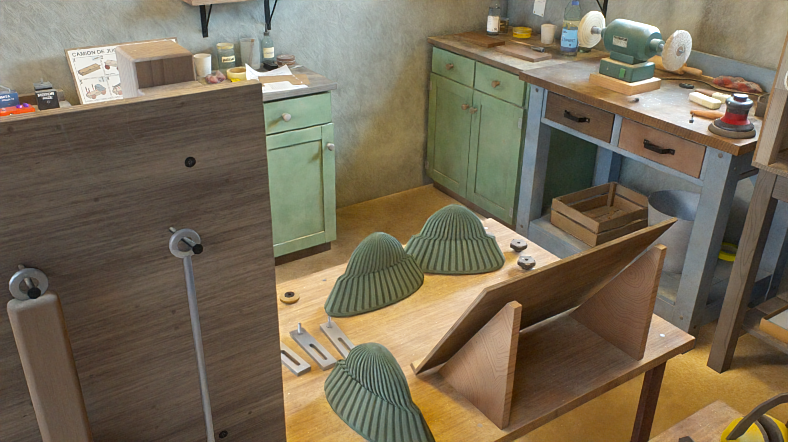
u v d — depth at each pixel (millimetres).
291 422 1201
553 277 1184
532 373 1324
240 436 649
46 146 460
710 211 2577
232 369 614
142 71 504
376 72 3743
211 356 596
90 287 513
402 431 1123
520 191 3409
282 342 1395
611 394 2627
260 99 530
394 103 3886
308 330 1431
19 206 465
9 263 476
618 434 2448
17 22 2750
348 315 1473
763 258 3034
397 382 1112
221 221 551
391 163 4039
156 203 516
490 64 3437
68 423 497
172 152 508
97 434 565
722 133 2453
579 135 3015
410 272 1542
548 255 1714
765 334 2636
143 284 536
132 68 501
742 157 2499
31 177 462
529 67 3296
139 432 586
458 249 1614
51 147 462
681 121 2593
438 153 4018
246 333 607
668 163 2678
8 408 515
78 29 2875
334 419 1209
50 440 494
